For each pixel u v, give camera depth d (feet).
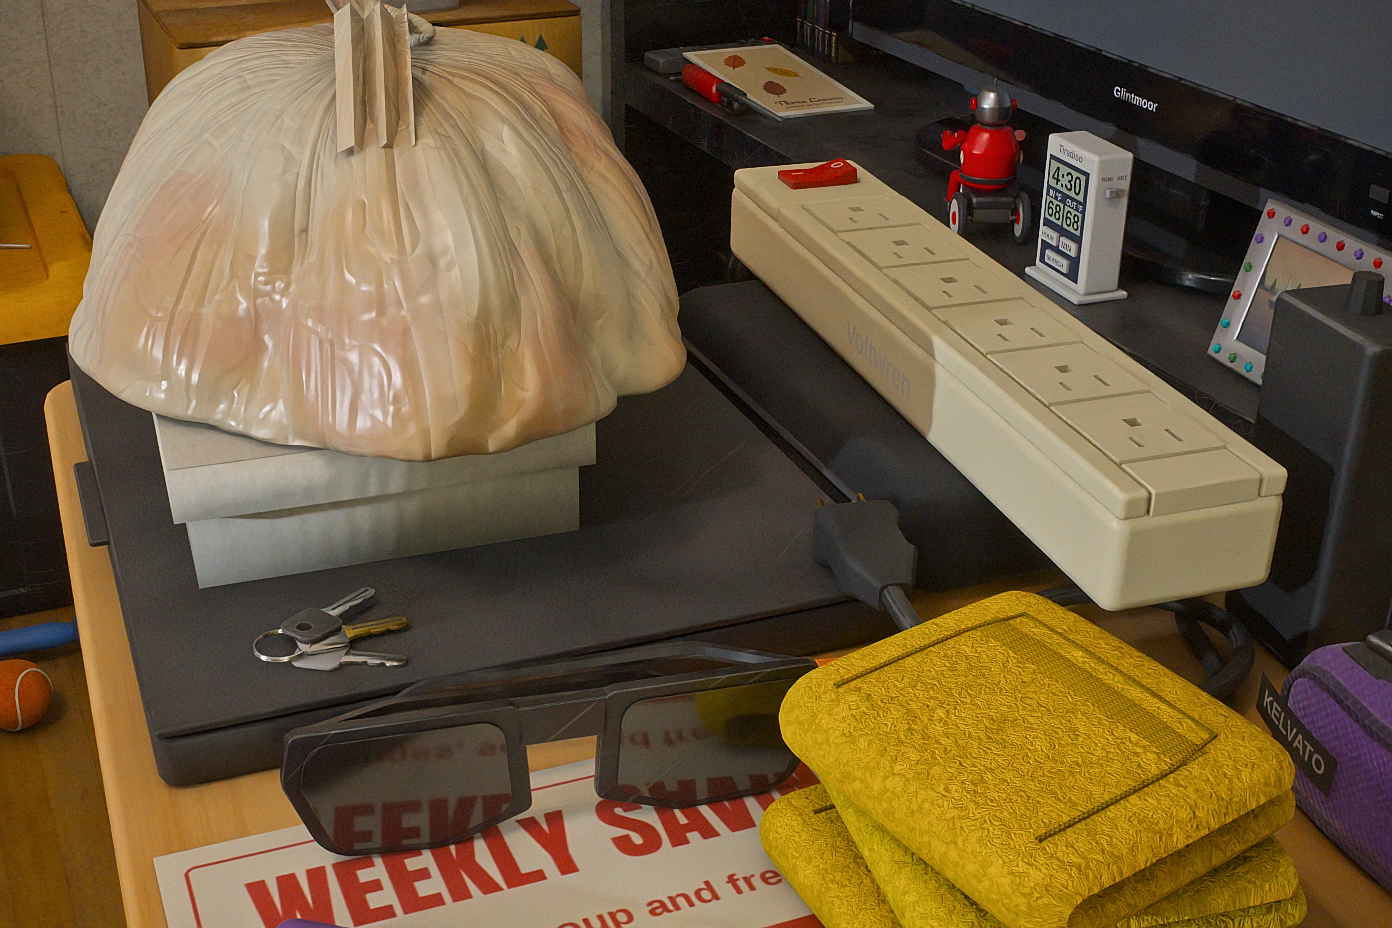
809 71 7.039
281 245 1.626
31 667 5.262
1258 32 4.983
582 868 1.405
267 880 1.385
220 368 1.651
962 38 6.344
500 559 1.731
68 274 5.508
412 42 1.813
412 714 1.369
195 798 1.484
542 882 1.389
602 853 1.422
